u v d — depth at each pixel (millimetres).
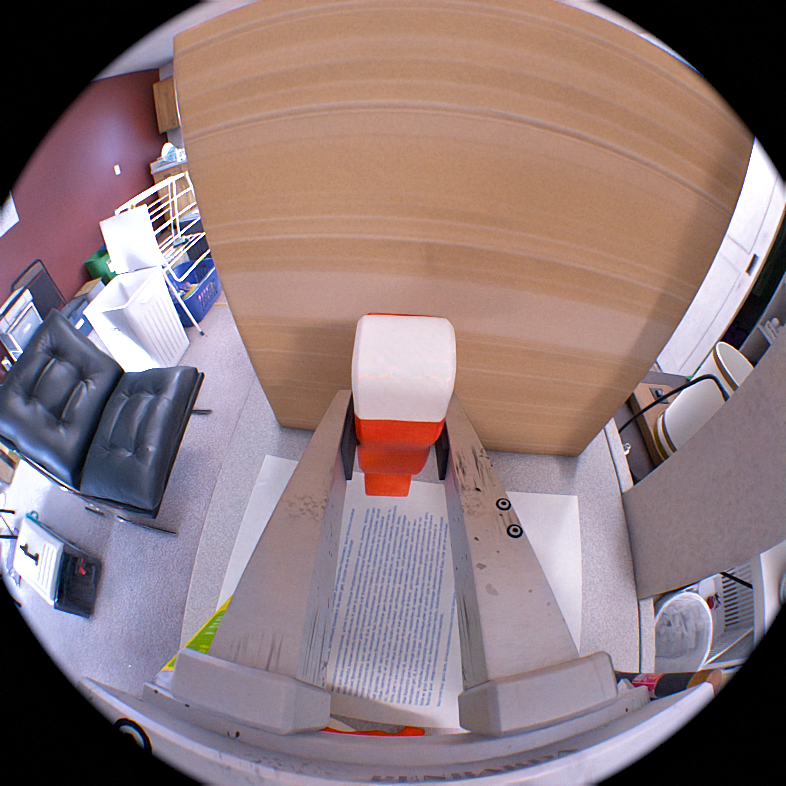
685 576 149
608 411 230
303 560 62
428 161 117
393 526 250
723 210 88
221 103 92
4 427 488
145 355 1372
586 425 250
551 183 115
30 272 1260
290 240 155
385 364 74
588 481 274
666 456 380
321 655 56
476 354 205
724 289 1046
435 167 119
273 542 65
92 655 552
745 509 110
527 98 86
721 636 614
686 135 70
